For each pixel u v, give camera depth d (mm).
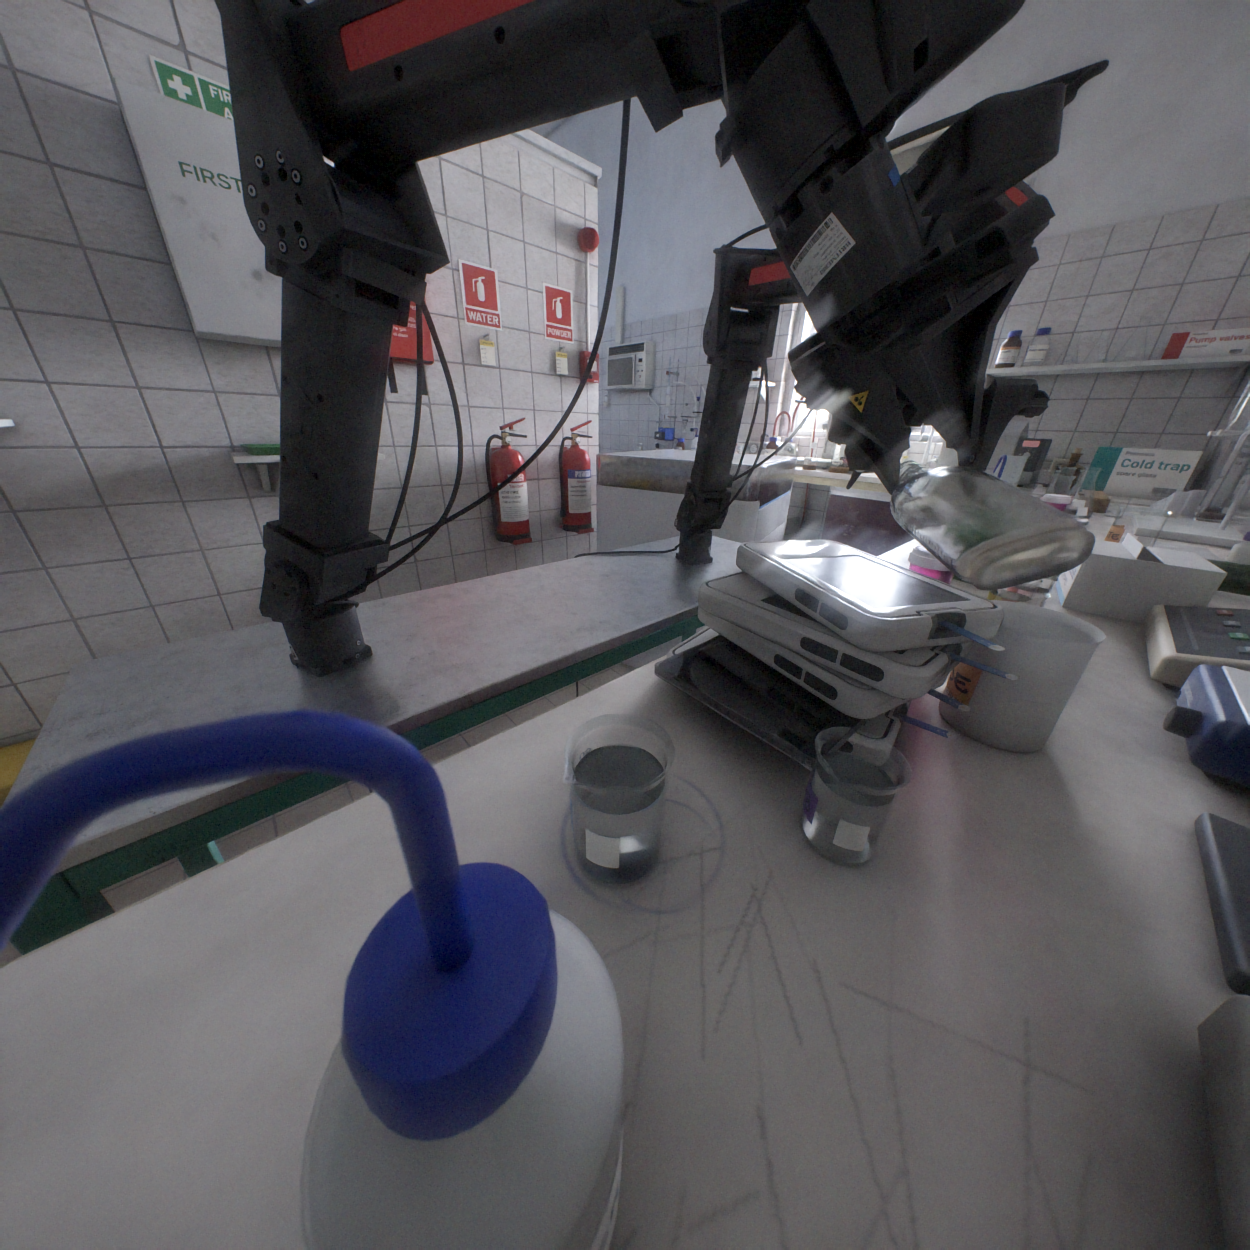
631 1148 137
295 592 367
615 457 1729
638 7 185
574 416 2043
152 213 1062
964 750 317
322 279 272
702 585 376
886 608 271
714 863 228
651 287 3836
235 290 1097
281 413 316
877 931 200
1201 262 1791
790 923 201
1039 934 201
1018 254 157
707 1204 128
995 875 227
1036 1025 169
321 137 239
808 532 3335
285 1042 158
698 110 3145
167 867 1115
